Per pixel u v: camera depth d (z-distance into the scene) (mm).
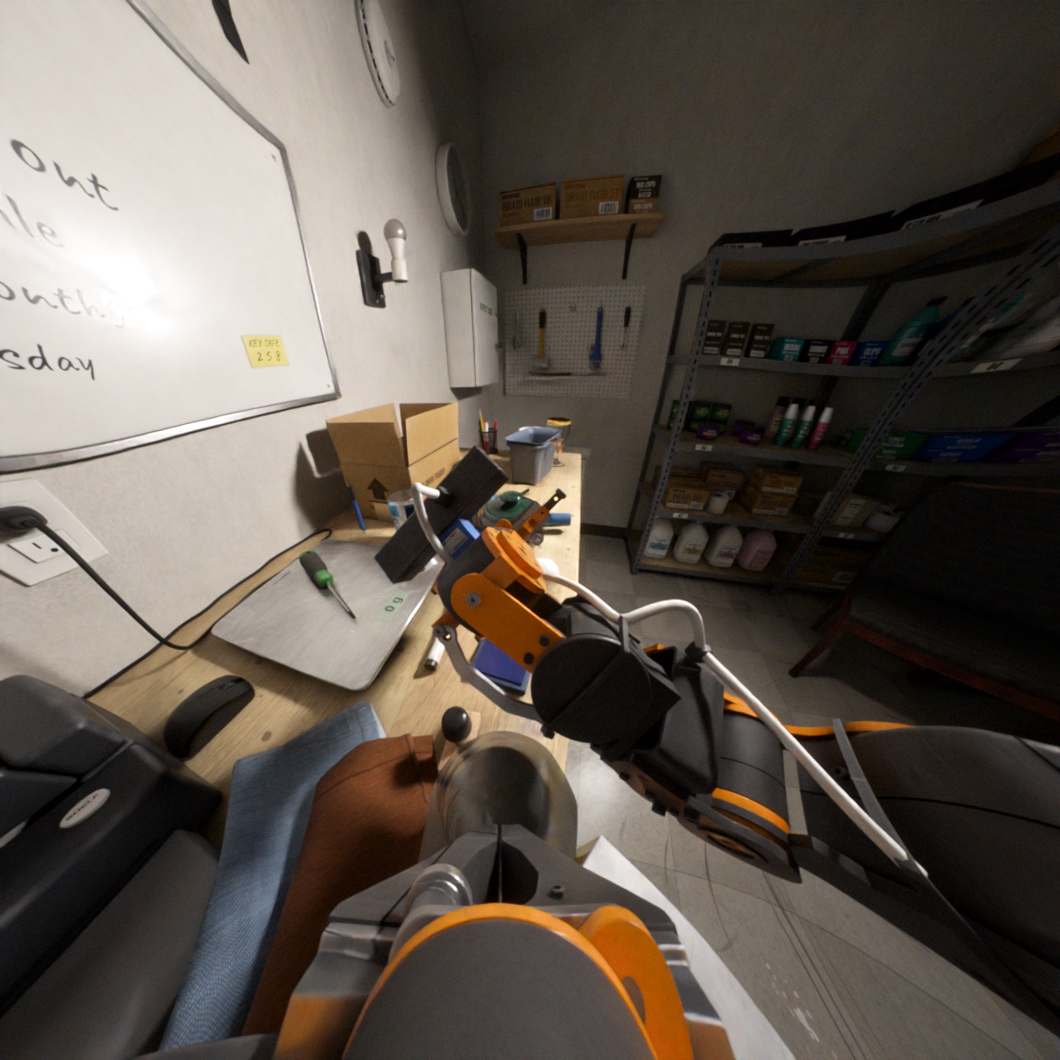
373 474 626
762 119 937
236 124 363
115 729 196
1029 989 82
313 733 274
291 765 245
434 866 59
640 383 1601
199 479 420
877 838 91
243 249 402
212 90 341
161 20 315
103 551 311
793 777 814
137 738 215
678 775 127
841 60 868
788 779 811
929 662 763
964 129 885
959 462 1048
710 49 902
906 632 792
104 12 281
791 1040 497
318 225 528
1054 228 731
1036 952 80
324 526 688
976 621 808
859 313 1115
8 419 239
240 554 504
